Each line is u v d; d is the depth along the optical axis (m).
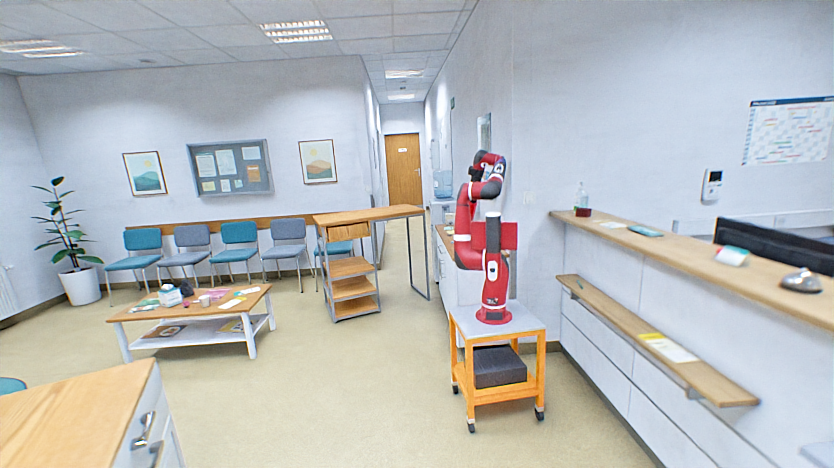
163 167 4.359
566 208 2.396
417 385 2.395
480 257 1.985
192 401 2.389
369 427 2.058
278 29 3.154
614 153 2.317
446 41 3.851
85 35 2.987
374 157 5.345
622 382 1.882
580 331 2.299
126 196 4.427
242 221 4.440
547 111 2.237
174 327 3.091
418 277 4.412
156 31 3.006
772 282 1.075
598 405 2.107
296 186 4.475
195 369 2.760
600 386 2.106
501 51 2.351
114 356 3.034
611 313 1.746
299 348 2.960
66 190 4.383
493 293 1.926
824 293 0.984
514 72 2.173
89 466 0.959
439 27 3.388
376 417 2.132
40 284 4.152
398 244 6.028
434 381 2.425
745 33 2.168
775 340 1.079
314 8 2.757
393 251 5.629
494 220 1.845
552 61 2.166
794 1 2.134
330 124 4.309
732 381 1.221
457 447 1.880
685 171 2.364
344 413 2.183
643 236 1.650
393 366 2.625
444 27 3.398
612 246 1.882
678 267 1.299
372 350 2.856
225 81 4.148
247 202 4.501
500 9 2.308
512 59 2.155
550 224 2.419
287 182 4.459
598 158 2.321
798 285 0.993
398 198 9.221
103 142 4.262
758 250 1.363
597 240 2.023
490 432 1.963
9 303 3.728
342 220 3.195
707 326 1.320
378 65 4.713
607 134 2.286
